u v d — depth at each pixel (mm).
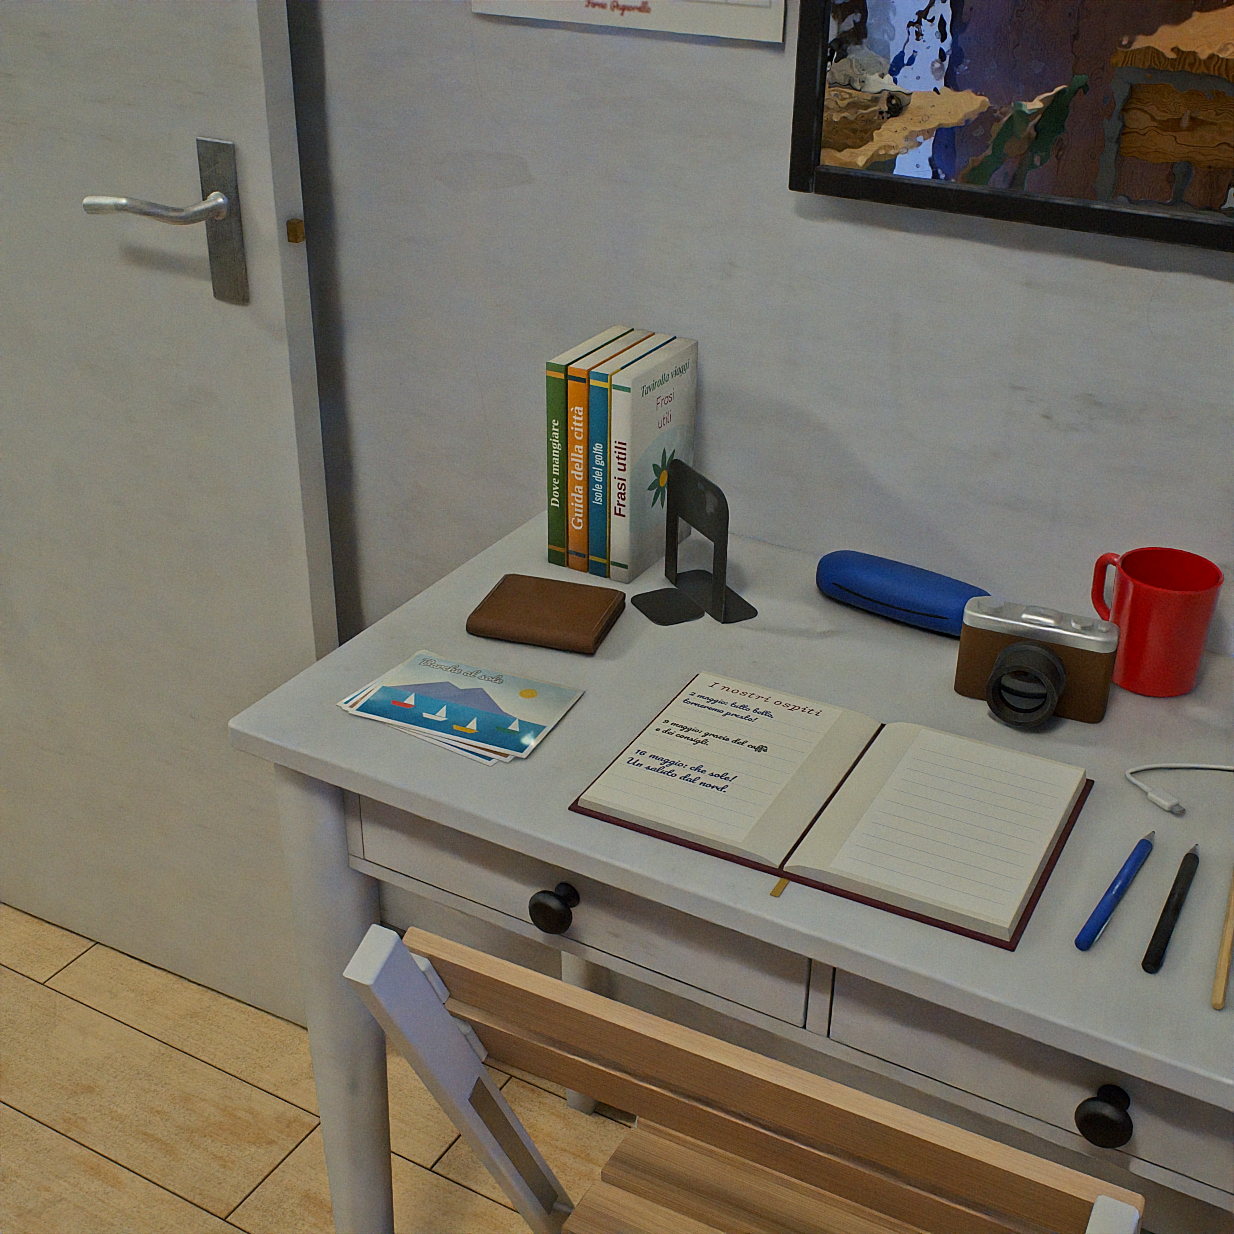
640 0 1329
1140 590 1215
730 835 1068
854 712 1210
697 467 1502
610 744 1184
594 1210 1179
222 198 1478
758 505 1486
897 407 1374
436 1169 1792
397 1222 1727
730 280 1404
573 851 1073
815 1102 843
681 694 1228
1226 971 960
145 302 1590
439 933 1973
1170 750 1186
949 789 1114
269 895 1899
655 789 1115
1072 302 1262
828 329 1377
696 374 1427
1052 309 1272
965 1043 1022
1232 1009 940
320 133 1561
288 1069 1925
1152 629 1223
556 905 1118
